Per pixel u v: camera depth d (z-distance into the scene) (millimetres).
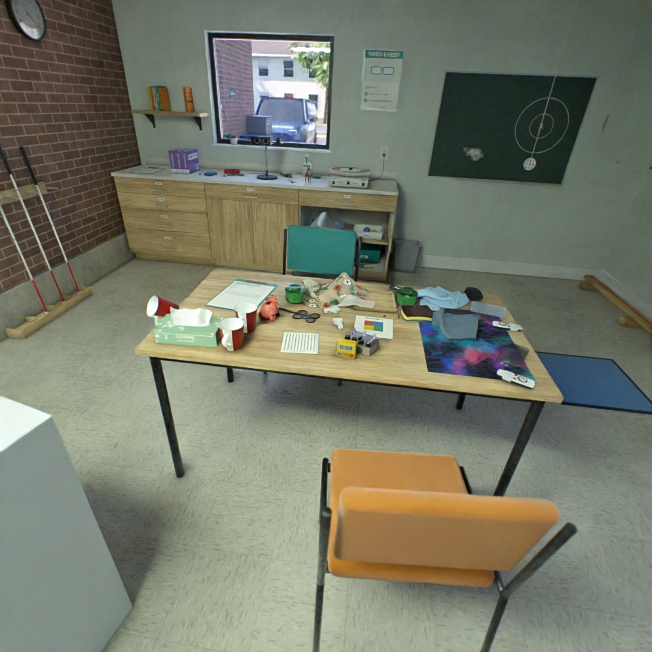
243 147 3888
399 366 1360
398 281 3888
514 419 2206
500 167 3689
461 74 3368
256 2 3313
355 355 1397
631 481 1863
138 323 2962
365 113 3622
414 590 1402
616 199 3706
